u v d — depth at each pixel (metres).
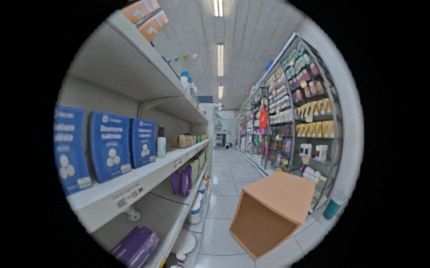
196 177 0.650
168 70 0.190
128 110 0.292
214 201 0.872
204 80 2.936
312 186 0.209
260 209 0.272
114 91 0.187
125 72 0.122
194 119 0.984
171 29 0.735
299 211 0.121
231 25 0.685
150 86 0.231
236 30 0.788
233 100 4.772
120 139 0.092
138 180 0.096
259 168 1.671
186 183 0.409
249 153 2.840
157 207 0.274
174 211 0.278
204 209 0.597
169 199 0.357
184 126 1.052
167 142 0.577
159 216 0.224
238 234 0.323
